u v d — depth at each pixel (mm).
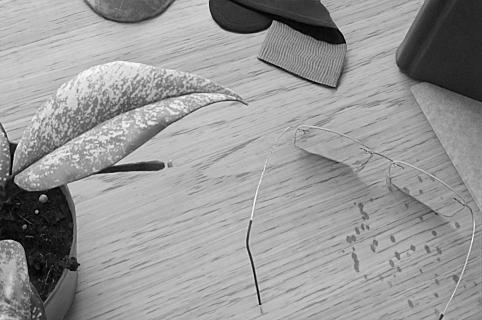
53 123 222
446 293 383
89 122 220
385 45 468
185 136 421
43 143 222
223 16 467
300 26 467
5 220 298
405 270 388
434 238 399
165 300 369
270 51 455
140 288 371
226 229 392
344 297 377
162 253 382
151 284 373
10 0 463
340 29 472
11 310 222
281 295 375
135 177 404
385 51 465
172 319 364
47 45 447
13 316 221
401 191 413
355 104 442
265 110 434
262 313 369
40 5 463
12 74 434
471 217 407
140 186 402
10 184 226
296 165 416
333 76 447
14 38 448
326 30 466
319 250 390
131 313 364
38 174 219
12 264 228
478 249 397
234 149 419
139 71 220
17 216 303
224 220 395
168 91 218
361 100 444
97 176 403
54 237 297
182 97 218
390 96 447
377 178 416
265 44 458
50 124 222
